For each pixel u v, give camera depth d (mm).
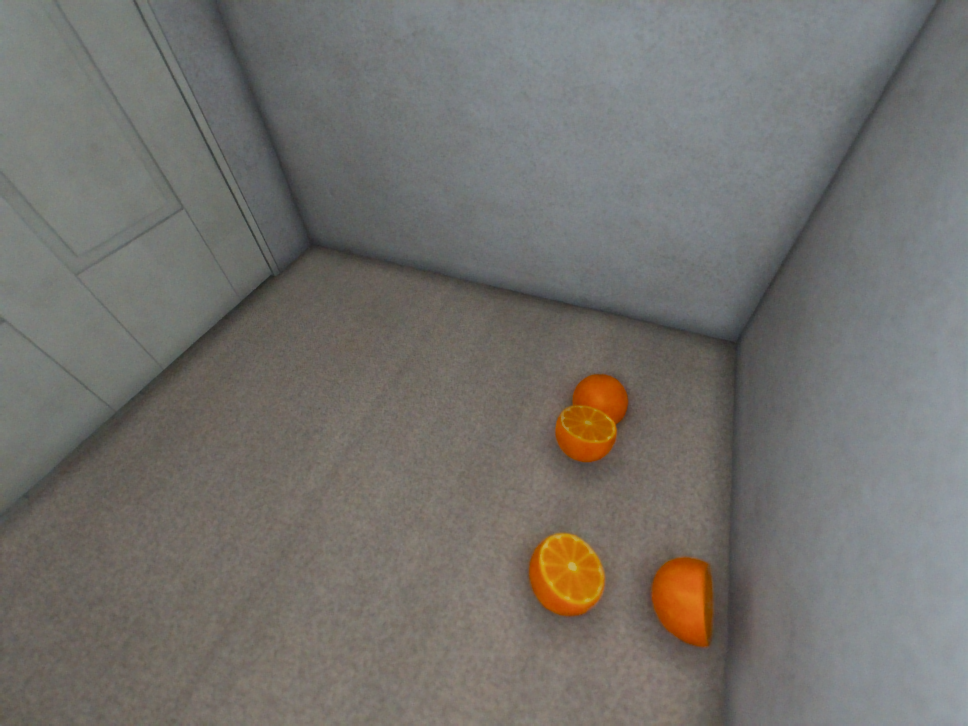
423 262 1081
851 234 533
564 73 672
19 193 620
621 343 918
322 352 924
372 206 1011
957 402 307
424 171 891
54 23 609
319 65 810
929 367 343
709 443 757
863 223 511
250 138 933
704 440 761
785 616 447
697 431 773
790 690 405
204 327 948
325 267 1119
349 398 842
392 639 578
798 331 610
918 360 357
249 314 1009
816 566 418
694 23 575
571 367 878
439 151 846
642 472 725
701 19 569
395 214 1002
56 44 614
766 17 546
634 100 663
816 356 536
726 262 793
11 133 595
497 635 578
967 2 426
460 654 566
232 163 909
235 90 874
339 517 689
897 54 527
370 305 1018
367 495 712
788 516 497
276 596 616
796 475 504
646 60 622
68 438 756
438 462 747
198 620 599
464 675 551
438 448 765
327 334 959
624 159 730
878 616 325
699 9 563
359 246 1125
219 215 913
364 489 718
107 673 562
